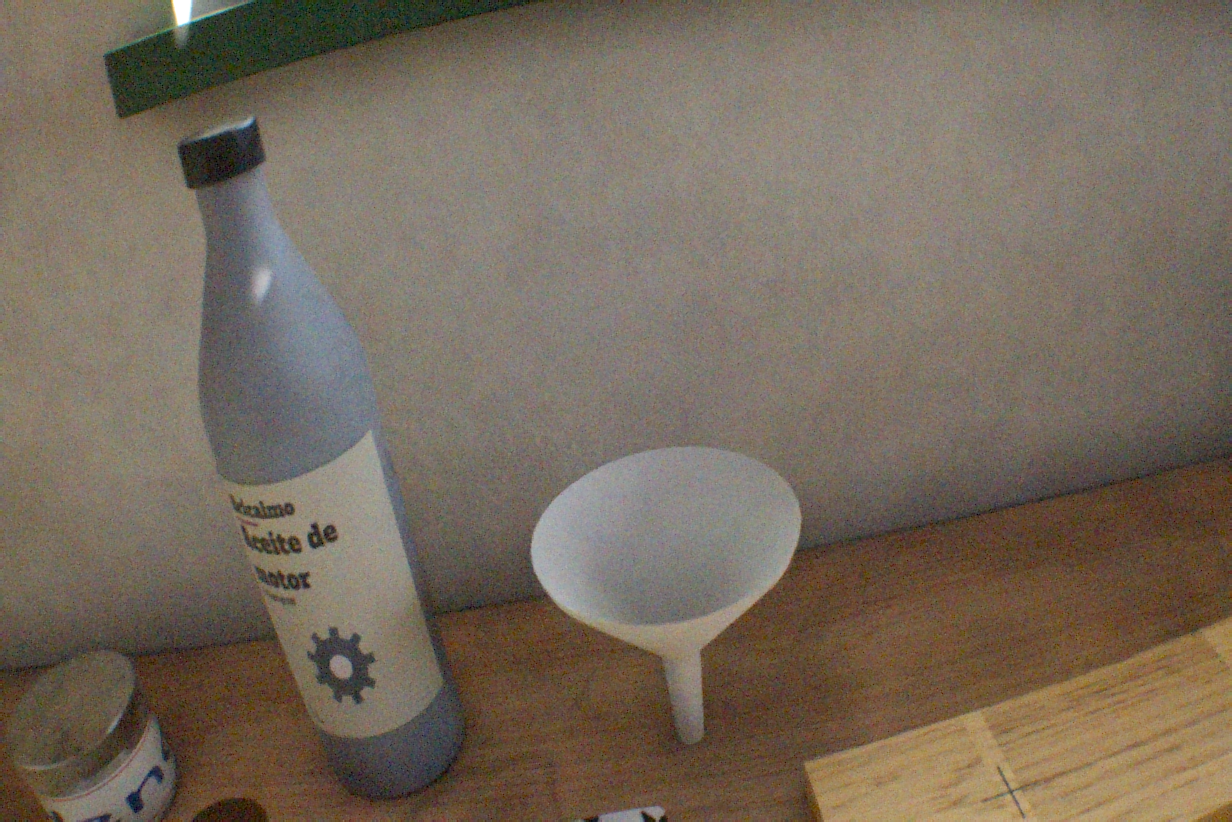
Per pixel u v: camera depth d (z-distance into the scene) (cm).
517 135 42.7
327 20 37.0
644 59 41.4
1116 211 45.4
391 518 38.4
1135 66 41.9
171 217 43.2
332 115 41.7
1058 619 44.6
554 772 42.8
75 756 38.4
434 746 42.4
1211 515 48.2
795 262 46.2
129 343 45.9
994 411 50.5
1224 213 45.5
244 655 53.3
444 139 42.6
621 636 35.1
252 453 34.0
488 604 54.4
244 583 53.0
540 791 42.0
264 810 40.3
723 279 46.4
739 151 43.6
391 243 44.7
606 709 45.7
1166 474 52.3
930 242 46.0
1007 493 53.0
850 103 42.7
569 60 41.3
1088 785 34.0
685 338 47.7
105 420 47.8
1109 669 38.7
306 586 36.6
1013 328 48.3
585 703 46.3
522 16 40.3
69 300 44.6
